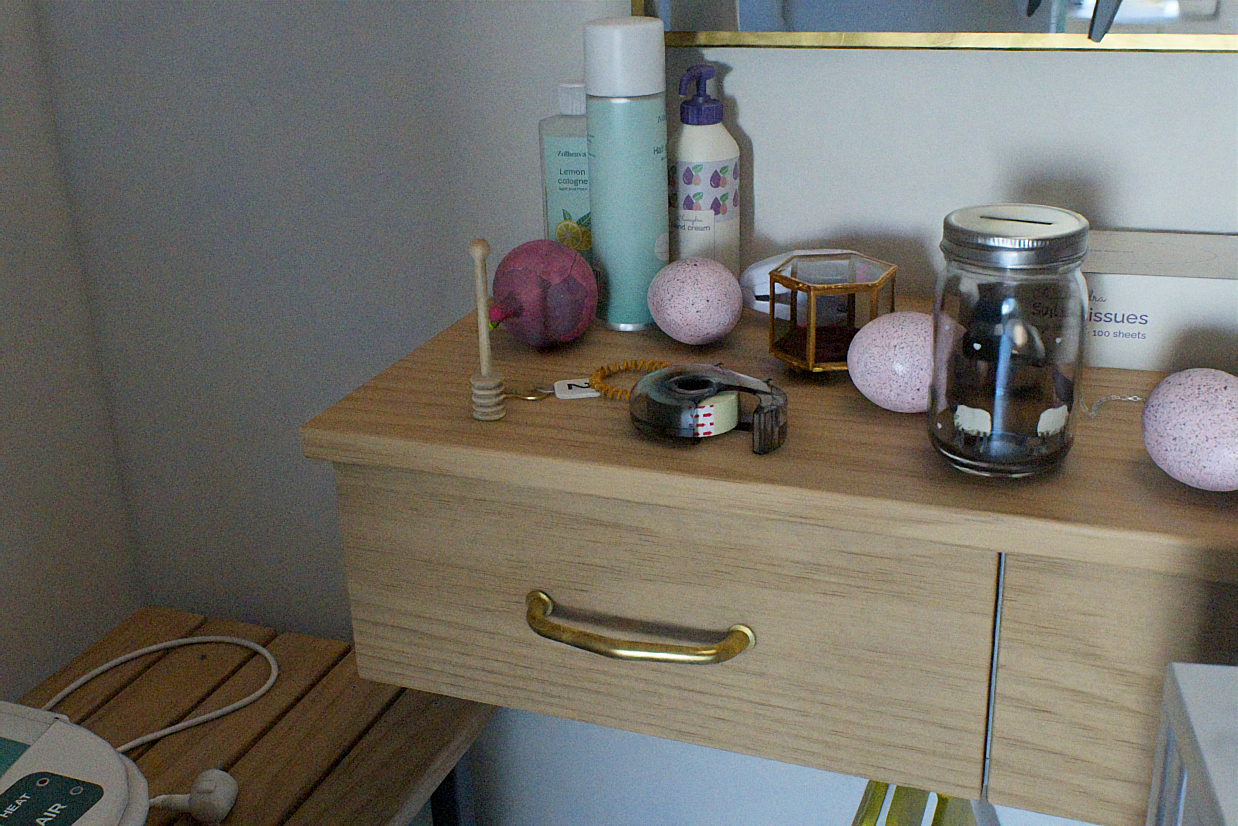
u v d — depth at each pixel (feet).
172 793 3.731
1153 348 2.861
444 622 2.904
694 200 3.285
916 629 2.498
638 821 4.367
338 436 2.757
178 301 4.306
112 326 4.444
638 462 2.555
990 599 2.423
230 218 4.119
